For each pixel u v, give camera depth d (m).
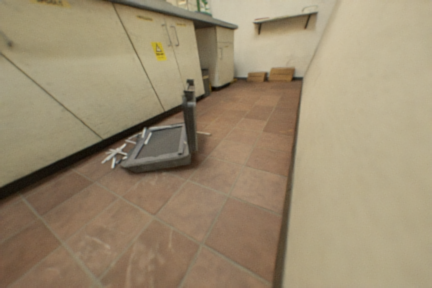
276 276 0.310
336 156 0.262
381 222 0.133
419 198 0.110
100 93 0.706
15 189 0.602
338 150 0.263
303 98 1.113
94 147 0.821
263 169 0.621
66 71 0.576
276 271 0.320
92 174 0.673
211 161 0.695
